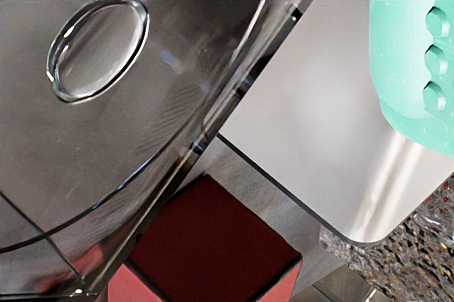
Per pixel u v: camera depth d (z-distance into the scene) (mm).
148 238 324
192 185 344
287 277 326
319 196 273
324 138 260
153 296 310
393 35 94
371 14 97
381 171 251
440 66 91
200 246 326
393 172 250
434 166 270
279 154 277
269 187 417
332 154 260
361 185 258
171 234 327
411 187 262
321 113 256
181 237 327
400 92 97
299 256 329
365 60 236
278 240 333
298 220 483
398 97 97
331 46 243
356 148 252
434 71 92
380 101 104
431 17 90
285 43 254
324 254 570
